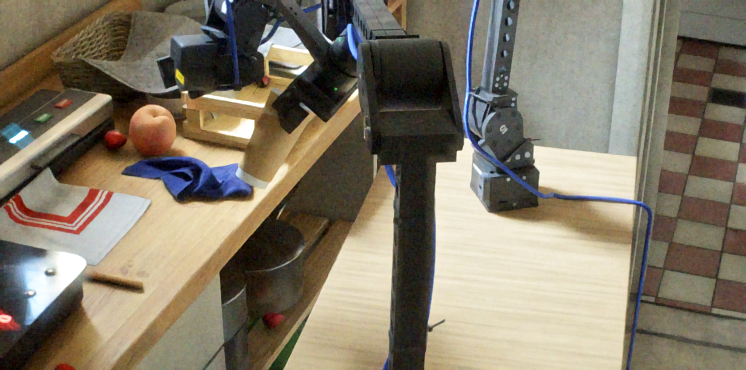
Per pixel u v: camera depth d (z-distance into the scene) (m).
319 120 2.111
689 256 3.397
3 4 2.129
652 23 2.706
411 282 1.163
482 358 1.660
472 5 2.841
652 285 3.264
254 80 1.722
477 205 2.040
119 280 1.638
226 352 2.060
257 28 1.677
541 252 1.907
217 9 1.696
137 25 2.311
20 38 2.201
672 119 4.211
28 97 2.046
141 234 1.764
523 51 2.849
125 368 1.514
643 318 3.125
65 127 1.919
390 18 1.323
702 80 4.526
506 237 1.948
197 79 1.685
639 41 2.720
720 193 3.732
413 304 1.178
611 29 2.748
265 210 1.878
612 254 1.902
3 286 1.523
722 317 3.132
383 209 2.026
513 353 1.670
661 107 2.953
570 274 1.850
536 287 1.818
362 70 1.127
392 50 1.126
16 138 1.878
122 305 1.600
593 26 2.760
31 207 1.818
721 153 3.979
